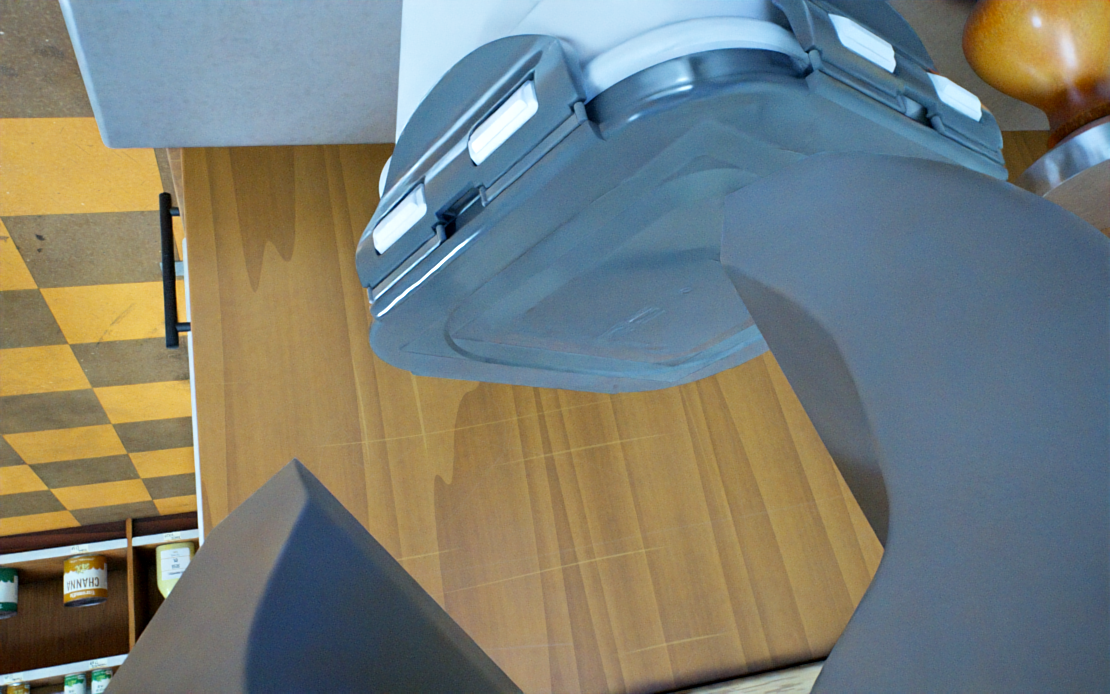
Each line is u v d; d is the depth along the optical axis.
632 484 0.329
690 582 0.319
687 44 0.142
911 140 0.159
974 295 0.058
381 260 0.180
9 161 1.657
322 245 0.338
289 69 0.275
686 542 0.325
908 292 0.062
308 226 0.340
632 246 0.174
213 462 0.298
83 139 1.641
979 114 0.179
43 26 1.391
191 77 0.270
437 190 0.166
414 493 0.309
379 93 0.293
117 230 1.920
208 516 0.291
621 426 0.337
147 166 1.746
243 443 0.302
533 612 0.303
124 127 0.284
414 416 0.320
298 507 0.097
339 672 0.085
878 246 0.071
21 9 1.354
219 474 0.297
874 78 0.152
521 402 0.332
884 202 0.078
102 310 2.215
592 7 0.154
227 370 0.311
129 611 3.711
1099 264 0.054
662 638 0.309
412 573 0.298
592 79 0.147
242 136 0.299
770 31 0.145
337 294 0.332
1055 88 0.283
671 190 0.159
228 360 0.313
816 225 0.082
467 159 0.160
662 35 0.142
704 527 0.329
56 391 2.582
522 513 0.315
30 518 3.600
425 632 0.105
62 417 2.757
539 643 0.299
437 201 0.166
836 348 0.063
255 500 0.113
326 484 0.303
